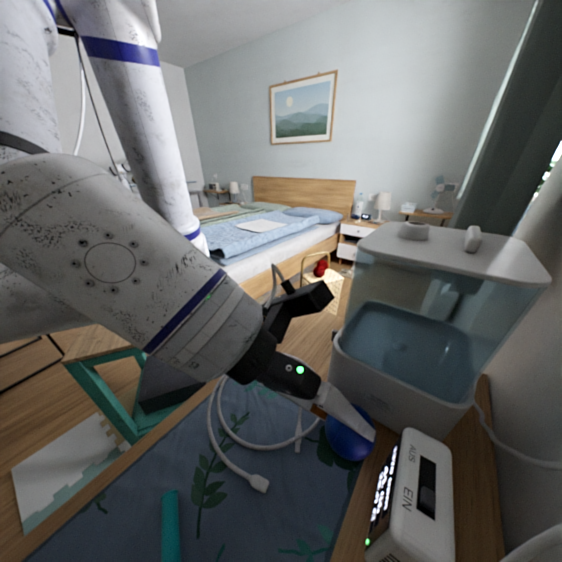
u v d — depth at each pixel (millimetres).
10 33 274
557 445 201
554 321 270
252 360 194
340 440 246
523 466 231
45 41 333
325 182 2698
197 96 3360
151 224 161
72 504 234
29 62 285
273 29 2330
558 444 200
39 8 317
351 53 2064
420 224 250
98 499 237
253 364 195
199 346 162
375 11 1855
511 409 287
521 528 205
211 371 172
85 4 356
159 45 2656
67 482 845
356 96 2182
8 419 1062
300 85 2434
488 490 246
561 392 219
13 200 122
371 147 2291
